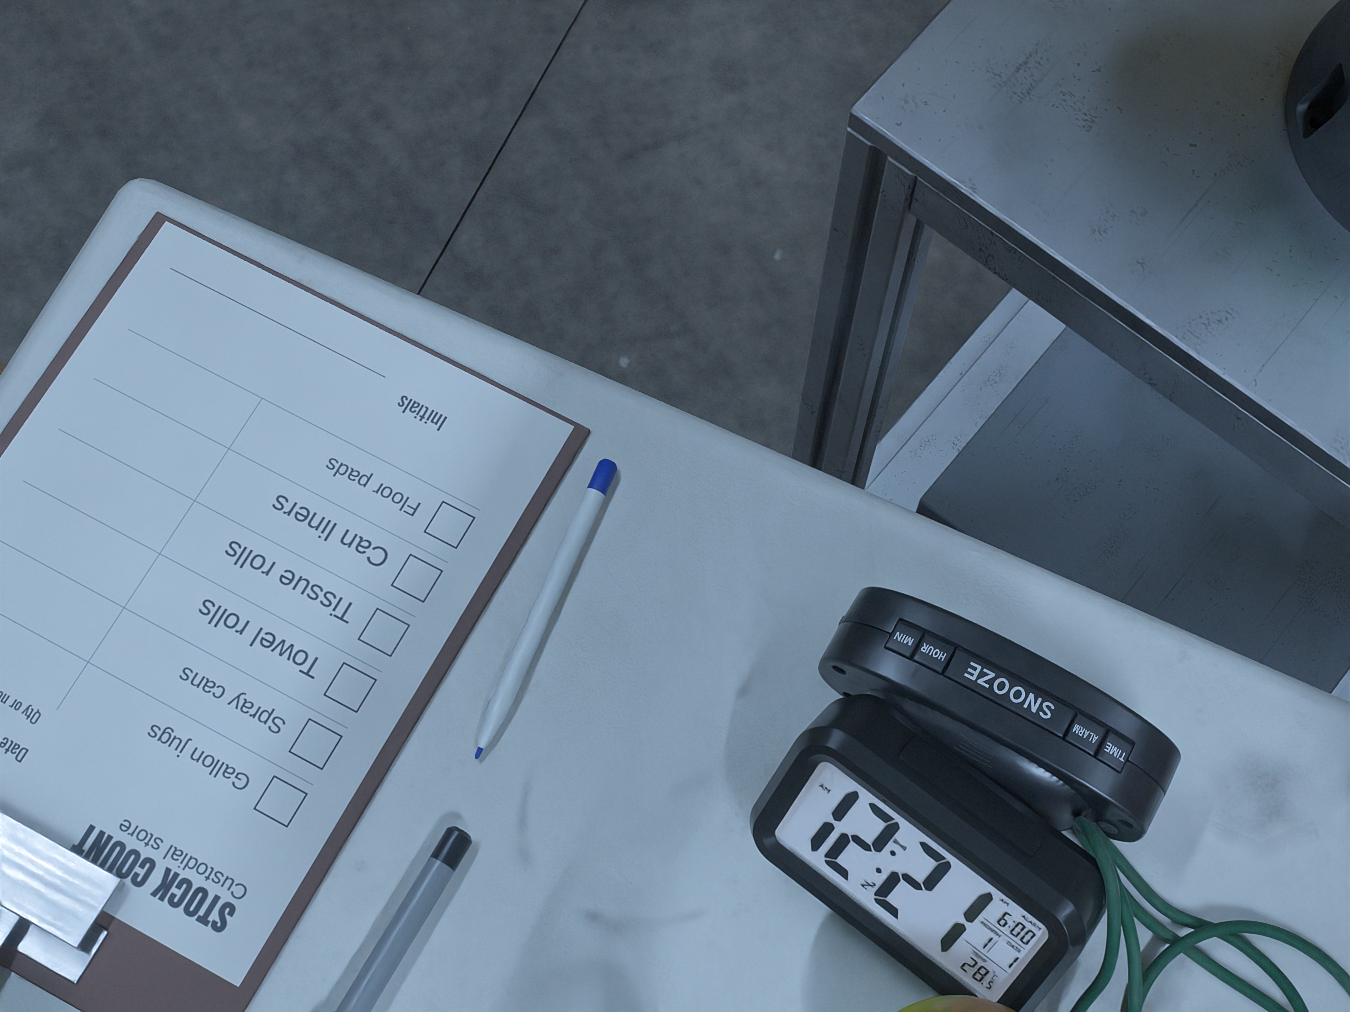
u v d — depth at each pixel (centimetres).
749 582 90.8
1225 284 91.9
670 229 179.4
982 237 95.9
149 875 85.8
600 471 91.6
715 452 92.9
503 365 94.3
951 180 93.6
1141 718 82.6
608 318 176.4
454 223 179.4
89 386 93.3
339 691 88.6
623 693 89.0
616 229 179.3
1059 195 93.3
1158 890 86.3
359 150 181.8
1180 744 88.5
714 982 84.8
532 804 87.3
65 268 177.5
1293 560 142.8
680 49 185.6
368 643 89.3
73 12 186.4
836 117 183.4
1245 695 89.2
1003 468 145.0
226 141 181.9
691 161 181.7
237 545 90.8
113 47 185.1
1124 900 80.3
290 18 186.4
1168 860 86.7
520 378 94.0
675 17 186.8
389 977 83.9
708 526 91.7
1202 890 86.3
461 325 95.1
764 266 178.2
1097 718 82.2
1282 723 88.8
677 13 186.9
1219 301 91.6
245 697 88.4
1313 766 88.2
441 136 182.3
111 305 94.7
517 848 86.6
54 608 89.7
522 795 87.4
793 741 88.3
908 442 156.5
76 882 84.7
